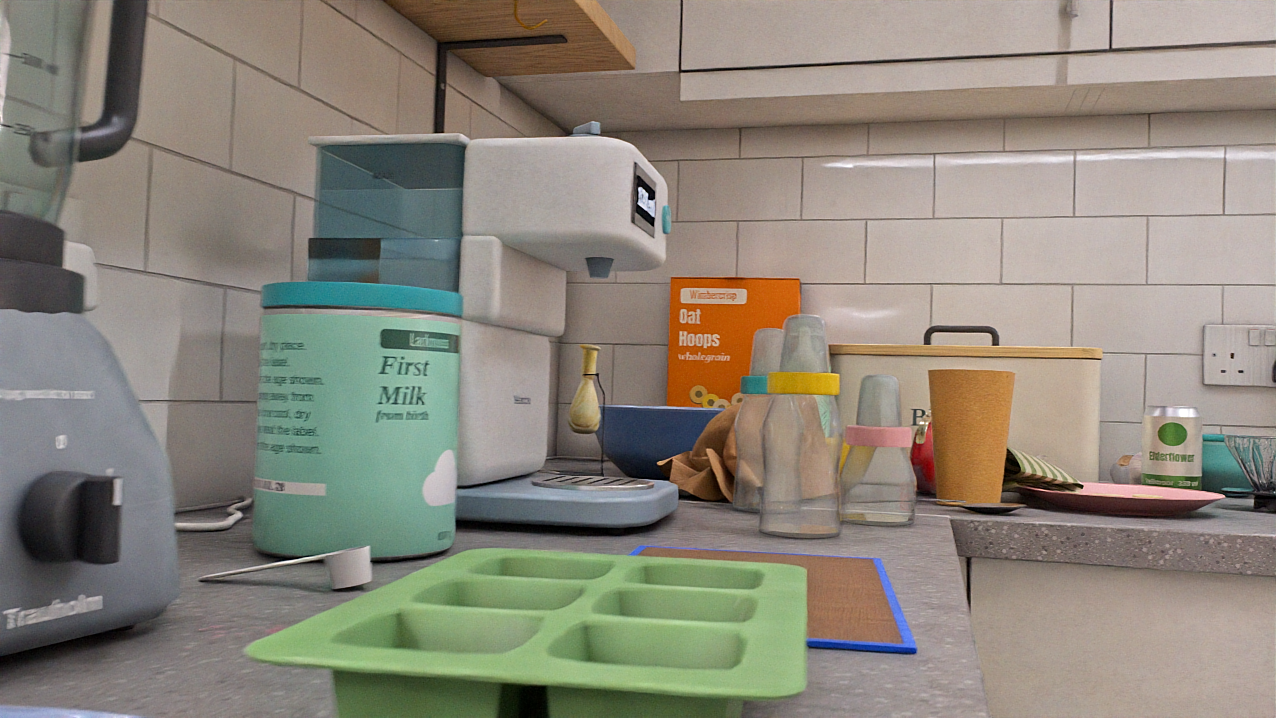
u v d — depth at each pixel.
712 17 1.435
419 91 1.288
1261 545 0.976
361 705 0.280
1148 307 1.572
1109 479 1.576
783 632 0.312
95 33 0.789
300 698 0.371
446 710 0.276
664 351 1.755
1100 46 1.309
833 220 1.693
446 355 0.695
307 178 1.061
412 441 0.671
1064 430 1.348
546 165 0.833
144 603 0.448
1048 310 1.607
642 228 0.870
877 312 1.671
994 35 1.341
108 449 0.435
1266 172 1.539
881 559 0.744
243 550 0.696
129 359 0.829
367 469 0.656
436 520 0.687
